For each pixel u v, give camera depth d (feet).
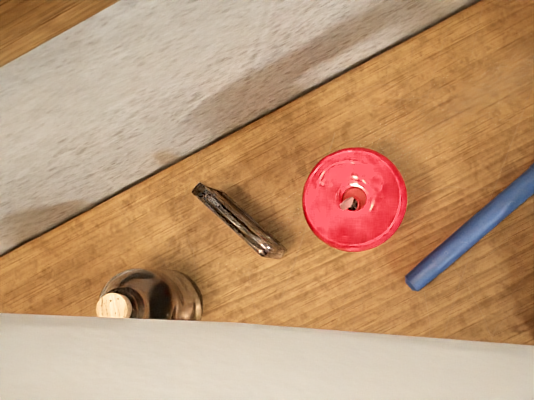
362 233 1.747
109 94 1.489
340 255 1.938
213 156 1.994
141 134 1.752
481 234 1.862
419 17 1.876
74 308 2.023
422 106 1.930
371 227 1.749
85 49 1.292
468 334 1.888
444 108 1.922
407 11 1.803
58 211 1.976
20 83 1.297
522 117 1.896
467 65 1.920
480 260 1.893
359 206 1.779
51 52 1.251
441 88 1.926
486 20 1.919
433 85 1.929
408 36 1.966
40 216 1.948
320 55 1.808
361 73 1.954
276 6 1.469
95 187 1.937
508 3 1.914
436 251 1.874
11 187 1.691
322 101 1.964
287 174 1.966
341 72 1.986
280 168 1.969
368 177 1.767
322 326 1.935
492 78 1.910
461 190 1.907
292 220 1.959
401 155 1.931
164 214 2.004
